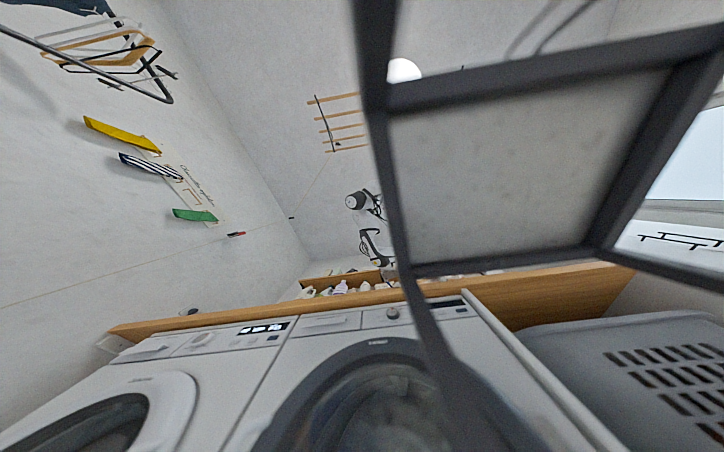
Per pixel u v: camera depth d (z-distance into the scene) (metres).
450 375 0.132
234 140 1.492
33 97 0.588
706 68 0.167
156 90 0.979
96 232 0.645
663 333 0.369
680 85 0.182
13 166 0.524
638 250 0.691
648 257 0.241
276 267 1.602
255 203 1.547
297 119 1.501
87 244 0.618
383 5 0.077
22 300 0.488
